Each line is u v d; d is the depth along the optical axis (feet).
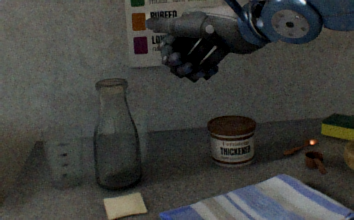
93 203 2.579
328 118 3.354
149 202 2.554
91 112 3.595
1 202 3.668
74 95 3.561
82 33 3.482
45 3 3.422
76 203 2.590
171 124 3.663
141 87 3.591
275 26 2.044
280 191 2.478
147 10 3.479
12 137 3.582
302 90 3.696
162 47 2.646
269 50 3.617
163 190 2.678
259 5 2.255
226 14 2.291
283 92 3.687
